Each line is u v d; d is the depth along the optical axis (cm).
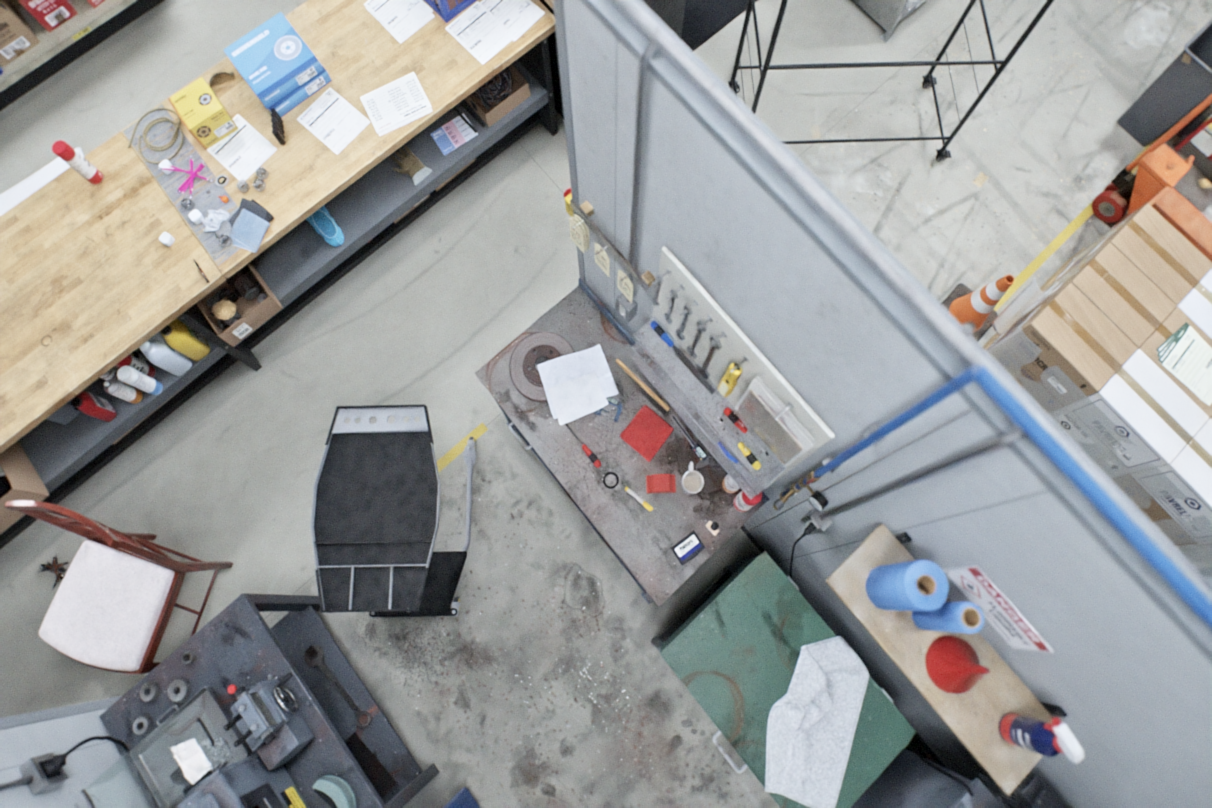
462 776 330.8
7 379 295.6
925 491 168.0
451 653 344.6
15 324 301.8
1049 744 165.4
